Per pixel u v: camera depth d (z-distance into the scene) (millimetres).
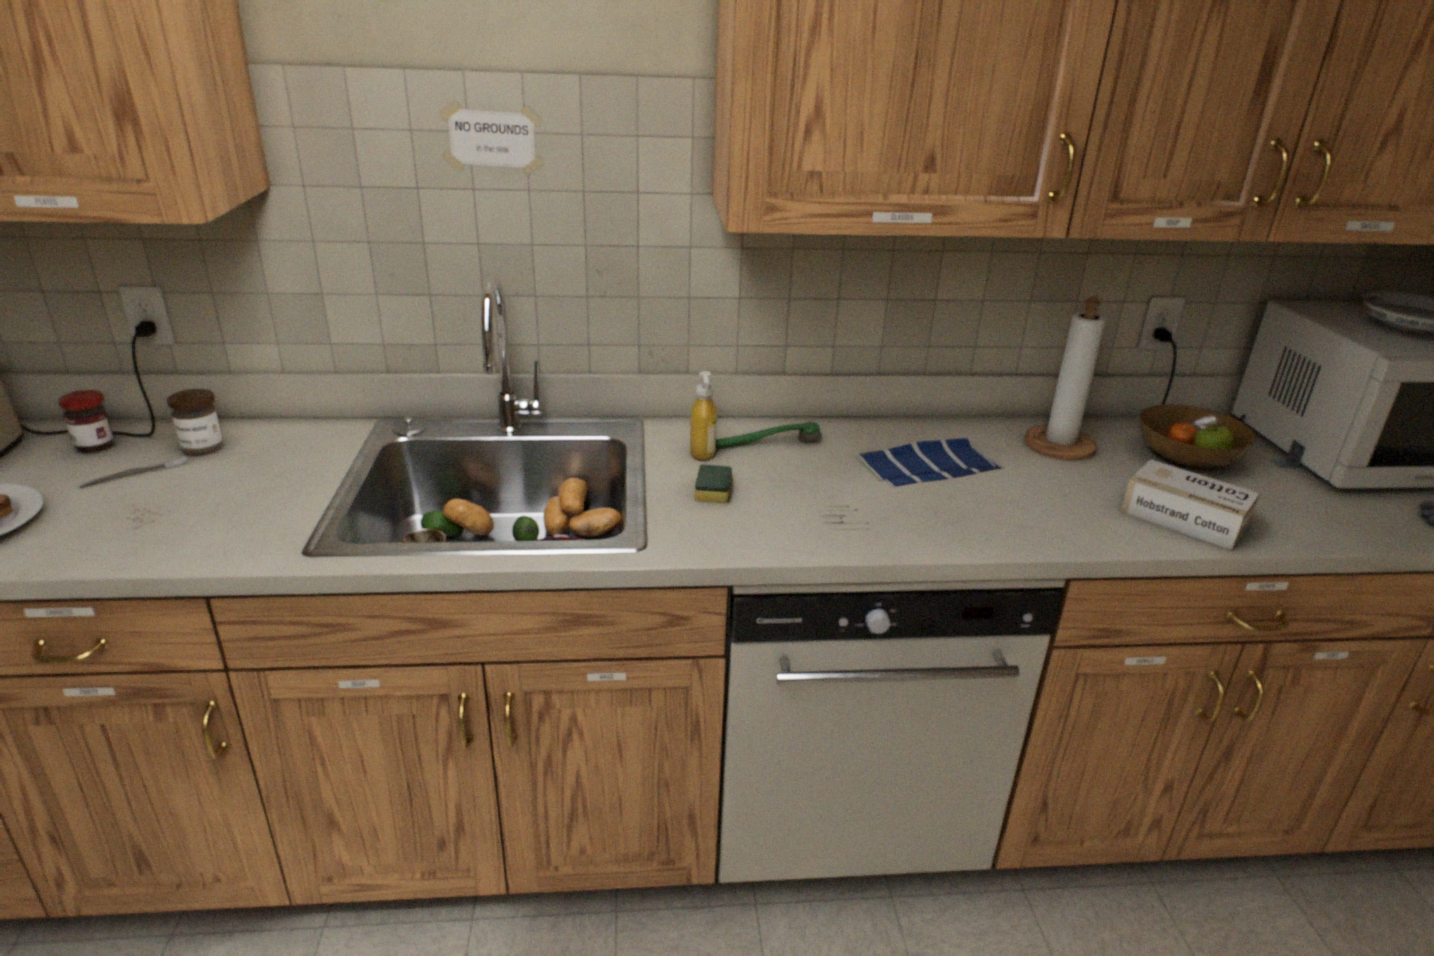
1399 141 1611
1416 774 1971
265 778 1691
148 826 1723
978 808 1900
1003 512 1747
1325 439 1884
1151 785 1922
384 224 1835
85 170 1453
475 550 1556
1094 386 2134
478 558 1543
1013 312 2042
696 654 1643
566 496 1908
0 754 1612
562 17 1698
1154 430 2043
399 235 1847
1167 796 1932
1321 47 1523
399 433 1935
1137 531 1703
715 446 1901
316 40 1680
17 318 1858
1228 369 2157
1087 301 1864
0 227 1775
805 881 2075
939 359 2080
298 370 1961
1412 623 1760
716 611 1602
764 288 1966
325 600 1521
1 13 1339
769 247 1925
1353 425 1811
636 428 2010
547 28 1704
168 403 1783
